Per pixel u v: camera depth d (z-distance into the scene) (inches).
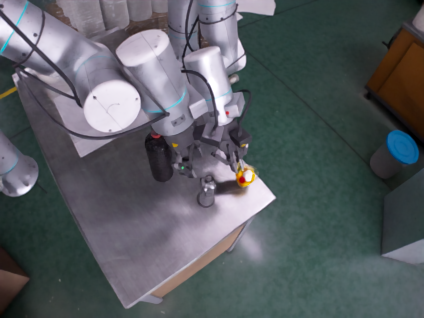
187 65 27.54
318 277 62.93
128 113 19.08
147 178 36.86
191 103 21.71
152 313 56.86
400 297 60.66
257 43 103.28
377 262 65.18
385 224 69.25
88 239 32.24
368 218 71.20
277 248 66.05
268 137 81.90
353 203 73.18
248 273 62.72
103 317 55.37
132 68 17.46
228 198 36.29
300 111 87.86
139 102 19.15
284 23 111.96
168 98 19.83
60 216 65.77
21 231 62.75
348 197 74.00
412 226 57.11
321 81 95.78
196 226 34.17
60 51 17.48
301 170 77.22
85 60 19.76
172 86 19.45
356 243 67.56
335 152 81.09
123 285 30.01
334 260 65.15
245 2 117.43
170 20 42.19
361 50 108.19
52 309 54.81
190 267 43.31
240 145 29.08
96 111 17.69
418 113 76.94
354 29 115.96
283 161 78.24
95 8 51.12
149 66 17.48
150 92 19.02
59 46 17.31
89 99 17.06
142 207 34.85
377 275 63.48
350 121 87.67
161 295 49.78
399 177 78.41
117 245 32.23
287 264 64.22
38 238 62.44
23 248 60.76
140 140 39.65
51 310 54.67
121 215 34.11
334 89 94.39
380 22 122.79
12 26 12.17
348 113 89.34
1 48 15.36
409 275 63.55
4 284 49.39
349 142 83.37
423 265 64.94
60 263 60.16
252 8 115.15
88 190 35.35
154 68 17.73
